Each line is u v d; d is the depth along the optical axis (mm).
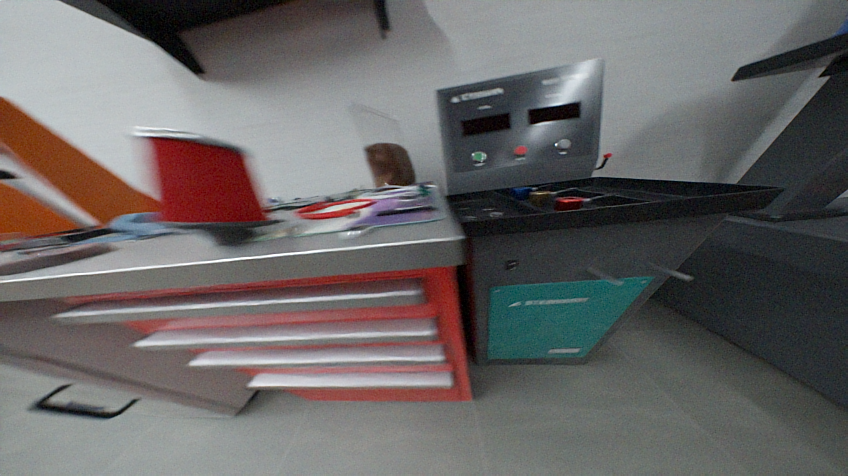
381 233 165
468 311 588
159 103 595
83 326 395
